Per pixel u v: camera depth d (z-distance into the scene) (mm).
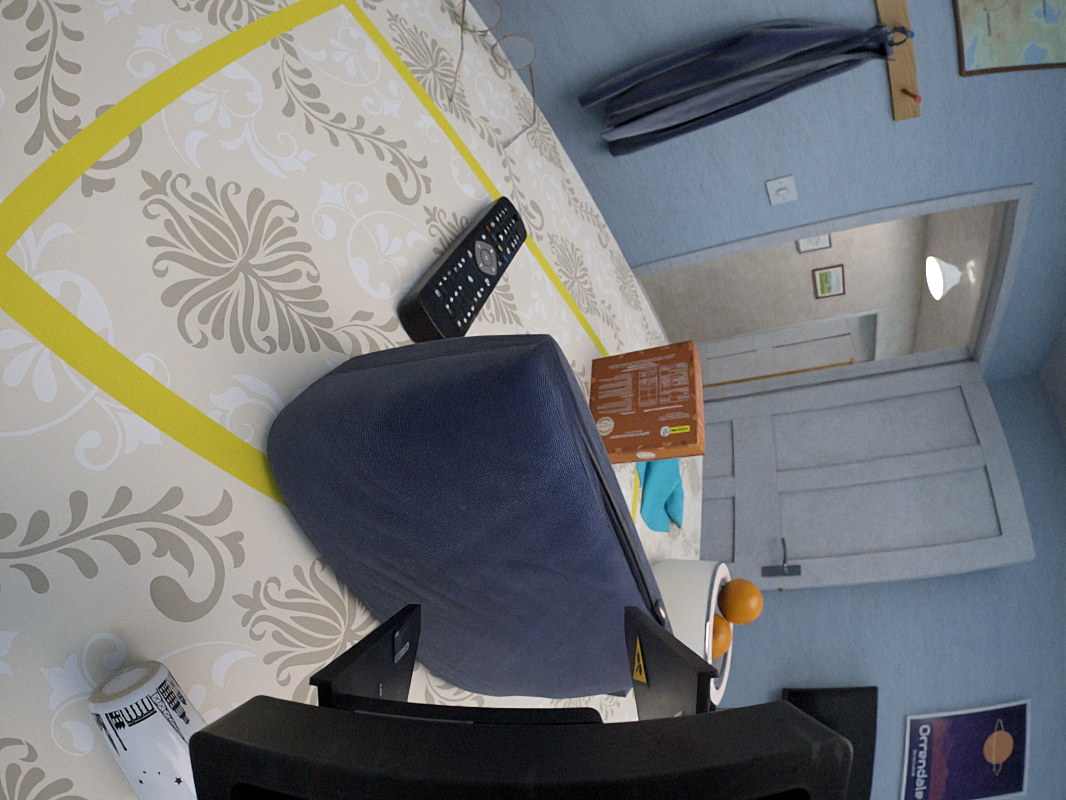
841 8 689
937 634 1160
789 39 706
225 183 199
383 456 172
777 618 1553
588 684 227
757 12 769
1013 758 717
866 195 1067
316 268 249
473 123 418
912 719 1043
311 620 211
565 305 530
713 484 1849
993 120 725
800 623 1491
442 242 354
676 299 3654
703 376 4811
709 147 1102
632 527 207
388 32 320
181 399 174
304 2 242
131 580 140
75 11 111
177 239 177
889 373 1682
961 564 1115
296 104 240
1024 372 1366
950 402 1427
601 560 184
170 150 171
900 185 1000
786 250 2986
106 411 143
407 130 332
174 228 175
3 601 91
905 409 1536
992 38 559
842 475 1553
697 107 908
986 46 584
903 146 906
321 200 256
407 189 325
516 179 477
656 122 961
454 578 193
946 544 1183
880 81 795
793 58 763
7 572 95
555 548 180
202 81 183
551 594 195
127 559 141
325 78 261
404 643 123
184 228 180
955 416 1389
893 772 973
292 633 200
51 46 105
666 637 108
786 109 948
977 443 1283
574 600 196
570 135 1166
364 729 57
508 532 178
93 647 118
